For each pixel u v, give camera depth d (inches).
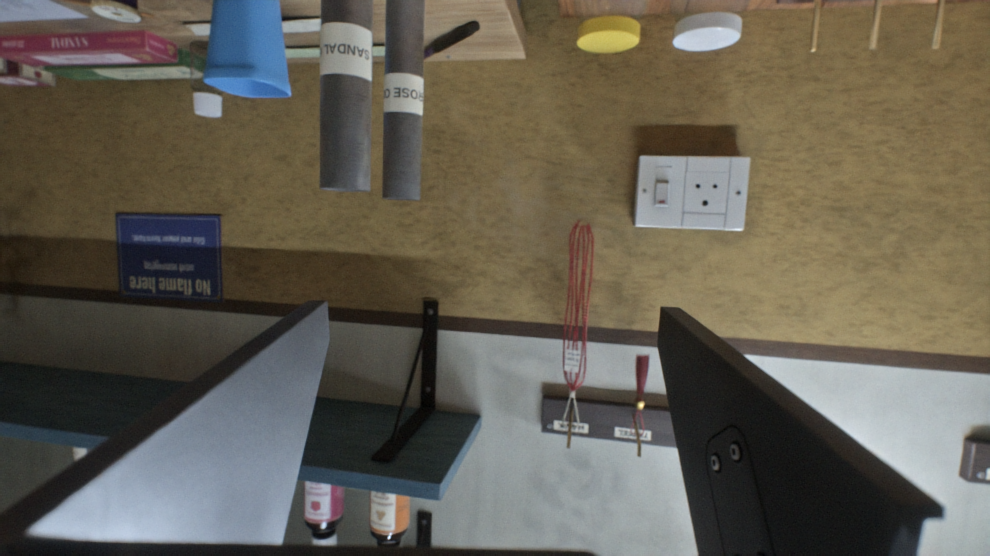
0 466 35.24
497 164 26.49
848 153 23.30
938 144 22.58
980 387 23.17
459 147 26.80
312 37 23.76
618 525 27.09
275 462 3.65
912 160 22.83
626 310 25.93
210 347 30.98
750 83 23.81
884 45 22.62
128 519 2.18
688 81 24.32
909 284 23.33
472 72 26.28
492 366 27.60
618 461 26.76
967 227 22.67
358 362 29.14
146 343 31.87
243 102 28.98
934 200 22.82
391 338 28.60
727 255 24.73
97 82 30.73
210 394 2.79
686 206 23.55
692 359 3.93
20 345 33.86
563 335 26.68
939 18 19.57
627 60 24.76
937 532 24.10
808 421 2.55
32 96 31.75
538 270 26.61
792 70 23.42
